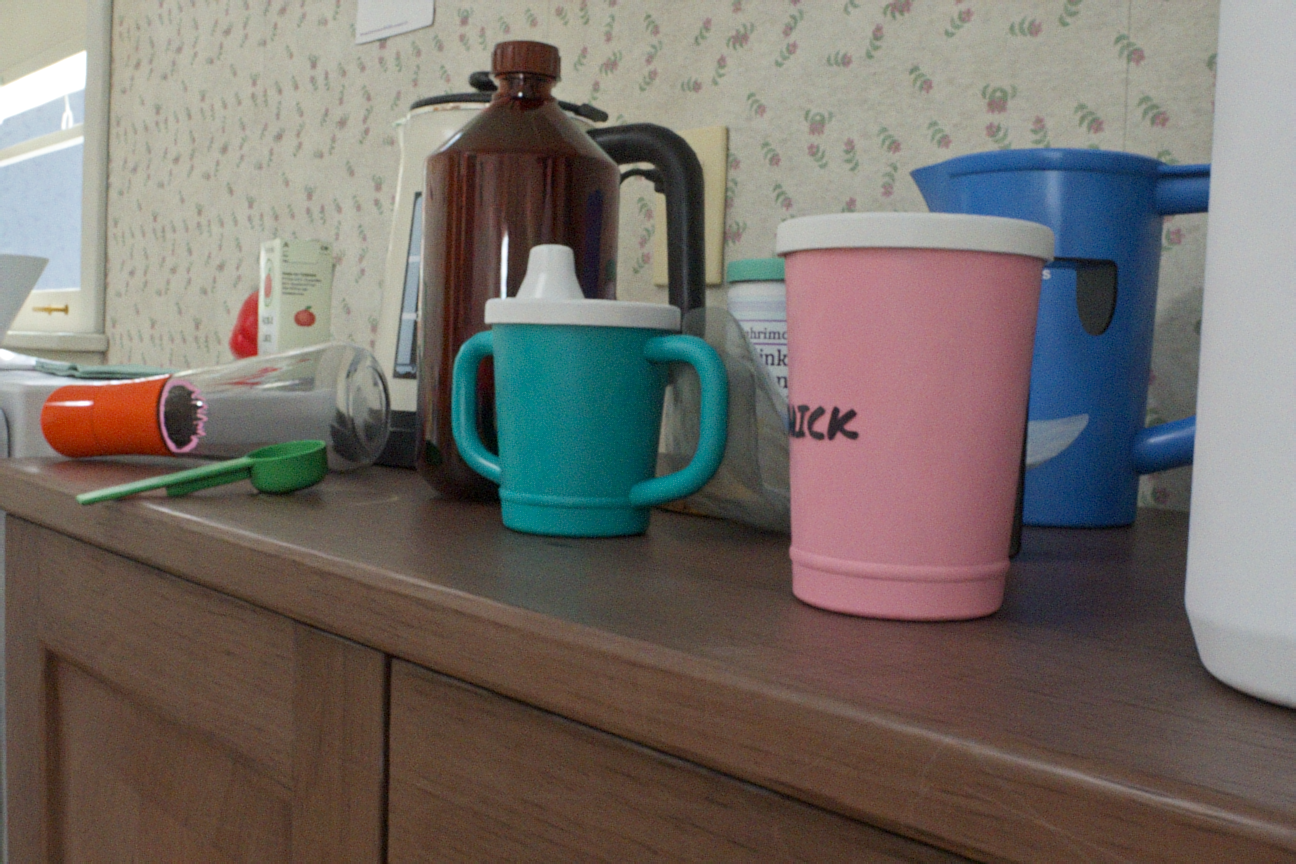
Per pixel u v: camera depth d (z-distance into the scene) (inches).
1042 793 9.24
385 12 50.12
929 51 31.92
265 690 19.08
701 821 12.45
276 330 37.27
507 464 19.72
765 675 11.38
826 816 11.33
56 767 26.75
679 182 29.81
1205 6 26.81
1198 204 22.26
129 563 22.89
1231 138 10.92
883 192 33.02
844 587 14.04
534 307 18.87
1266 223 10.44
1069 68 29.15
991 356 13.62
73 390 28.23
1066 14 29.17
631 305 18.95
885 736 10.26
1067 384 22.38
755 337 27.22
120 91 70.32
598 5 41.00
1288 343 10.24
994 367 13.67
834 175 34.17
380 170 50.59
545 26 42.97
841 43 33.92
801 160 34.99
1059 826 9.14
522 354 19.18
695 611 14.06
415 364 29.70
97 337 71.14
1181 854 8.48
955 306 13.41
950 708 10.39
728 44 36.90
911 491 13.65
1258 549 10.47
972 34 31.00
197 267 63.06
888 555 13.77
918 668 11.74
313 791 18.05
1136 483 23.34
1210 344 11.22
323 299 37.80
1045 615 14.50
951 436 13.59
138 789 22.97
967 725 9.92
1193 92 27.05
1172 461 22.64
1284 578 10.26
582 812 13.75
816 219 13.82
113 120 71.09
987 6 30.68
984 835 9.60
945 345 13.46
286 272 37.21
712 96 37.39
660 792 12.87
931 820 9.95
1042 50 29.64
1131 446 22.97
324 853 17.86
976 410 13.63
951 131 31.49
